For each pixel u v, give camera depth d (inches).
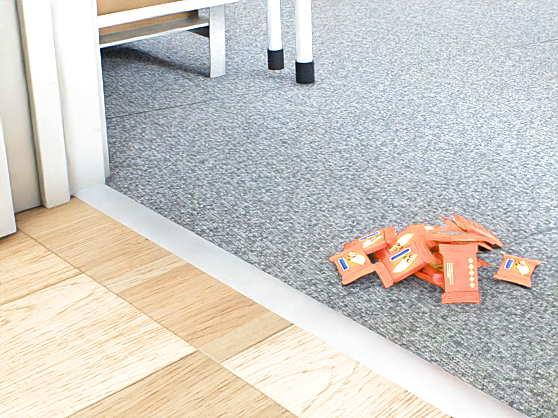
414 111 46.54
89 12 33.79
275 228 34.34
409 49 56.72
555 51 57.38
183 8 43.95
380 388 25.72
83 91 34.89
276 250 32.80
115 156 40.02
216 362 26.61
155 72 50.88
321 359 26.88
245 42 56.92
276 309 29.17
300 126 44.08
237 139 42.29
